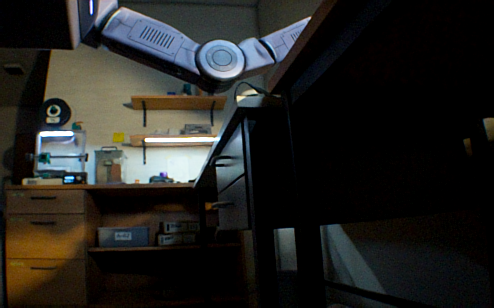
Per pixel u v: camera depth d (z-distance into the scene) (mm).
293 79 534
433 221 965
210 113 2617
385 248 1207
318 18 384
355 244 1422
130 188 1875
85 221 1786
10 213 1696
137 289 2174
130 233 1922
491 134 757
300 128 539
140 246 1920
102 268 2108
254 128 616
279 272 1586
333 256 1623
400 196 676
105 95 2505
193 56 651
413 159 704
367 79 544
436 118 708
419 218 1029
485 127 775
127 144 2446
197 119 2592
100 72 2542
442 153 724
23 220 1701
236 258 2070
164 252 2272
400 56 465
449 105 619
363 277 1347
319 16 381
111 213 2270
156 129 2434
